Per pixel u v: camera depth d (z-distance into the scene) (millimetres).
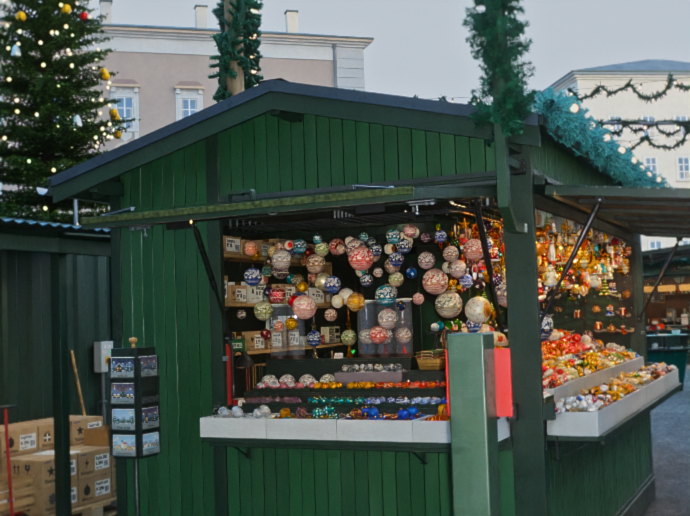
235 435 4973
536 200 4712
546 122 4407
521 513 4602
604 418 4668
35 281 8360
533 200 4658
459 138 4819
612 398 5104
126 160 5354
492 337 2317
